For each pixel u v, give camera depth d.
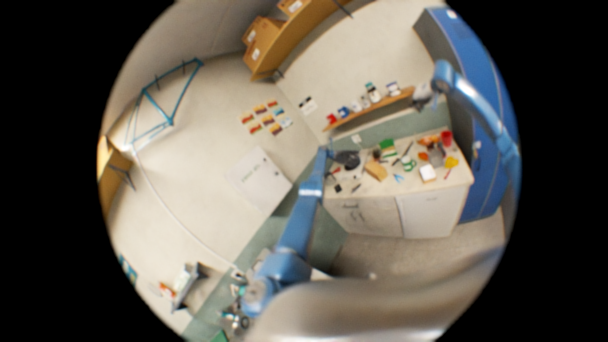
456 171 0.425
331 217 1.448
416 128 0.836
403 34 0.393
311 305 0.069
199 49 0.511
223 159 0.805
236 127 0.905
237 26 0.570
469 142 0.340
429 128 0.755
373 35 0.525
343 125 1.237
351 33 0.589
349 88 0.949
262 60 0.779
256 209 0.892
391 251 1.034
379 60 0.655
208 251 0.579
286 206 1.090
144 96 0.280
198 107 0.687
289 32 0.589
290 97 1.305
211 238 0.626
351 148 1.375
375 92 0.758
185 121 0.613
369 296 0.061
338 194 1.081
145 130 0.350
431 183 0.538
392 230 1.016
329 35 0.671
